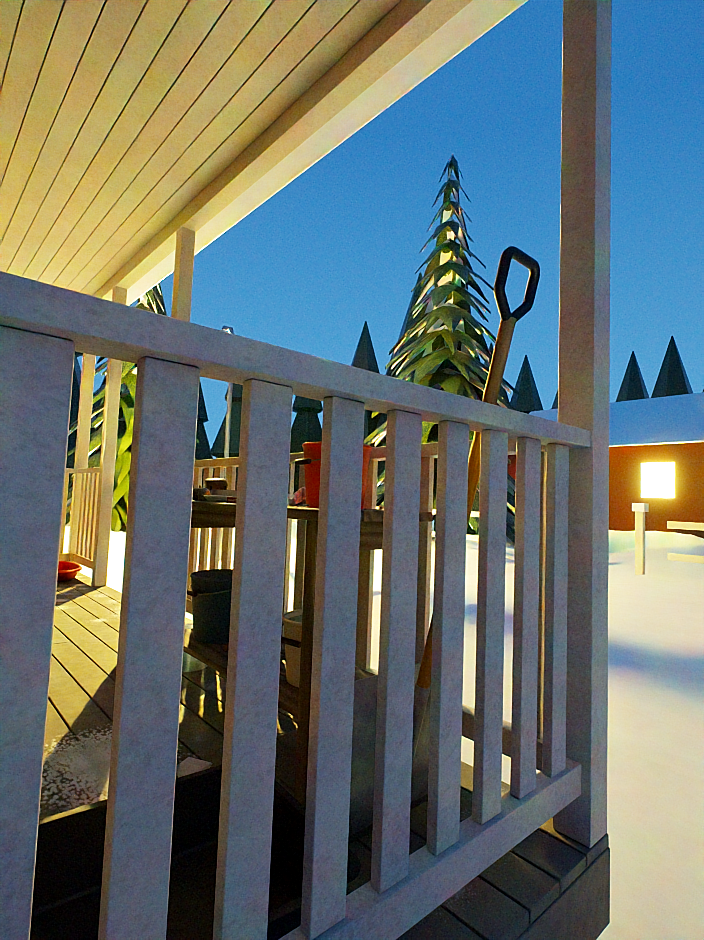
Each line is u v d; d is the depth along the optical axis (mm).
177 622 560
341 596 717
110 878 510
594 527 1190
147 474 543
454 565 889
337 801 703
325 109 2193
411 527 818
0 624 454
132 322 511
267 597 637
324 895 685
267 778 631
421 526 1614
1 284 439
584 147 1269
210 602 1830
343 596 720
